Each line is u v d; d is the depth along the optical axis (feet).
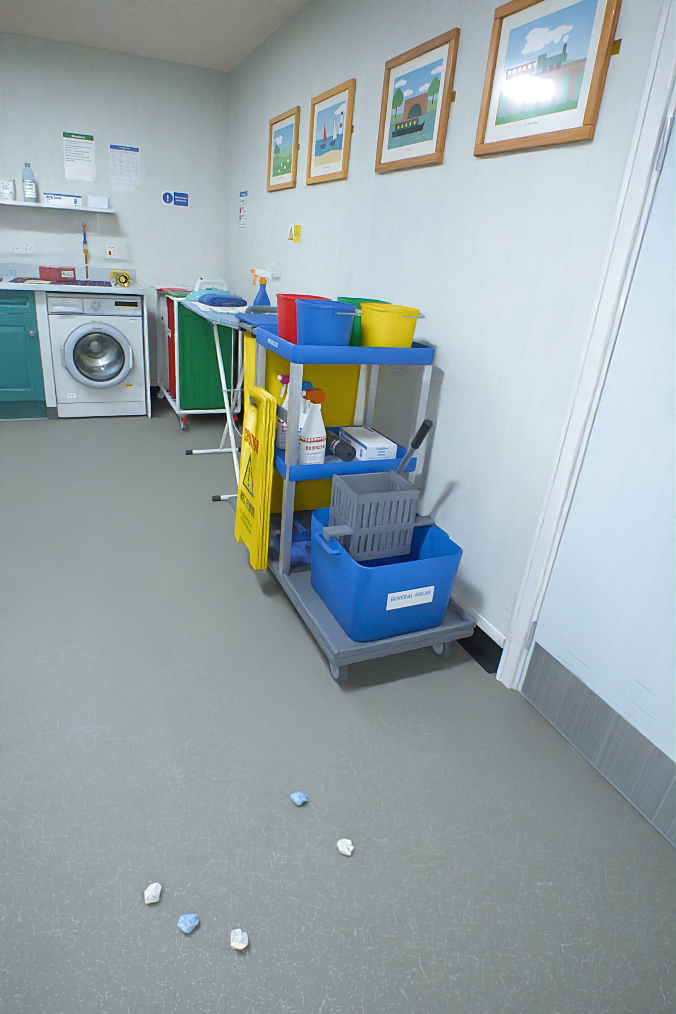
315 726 5.205
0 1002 3.055
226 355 12.703
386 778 4.740
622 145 4.141
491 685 5.920
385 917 3.702
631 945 3.630
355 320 6.389
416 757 4.971
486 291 5.698
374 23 7.045
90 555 7.604
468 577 6.440
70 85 11.795
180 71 12.478
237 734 5.038
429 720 5.392
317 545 6.055
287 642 6.292
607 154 4.267
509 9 4.895
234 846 4.073
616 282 4.257
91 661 5.724
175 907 3.643
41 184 12.335
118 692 5.369
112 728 4.965
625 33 3.996
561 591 5.171
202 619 6.538
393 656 6.226
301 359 5.538
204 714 5.218
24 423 12.448
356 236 8.054
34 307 11.664
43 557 7.449
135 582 7.110
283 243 10.675
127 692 5.380
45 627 6.143
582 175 4.498
